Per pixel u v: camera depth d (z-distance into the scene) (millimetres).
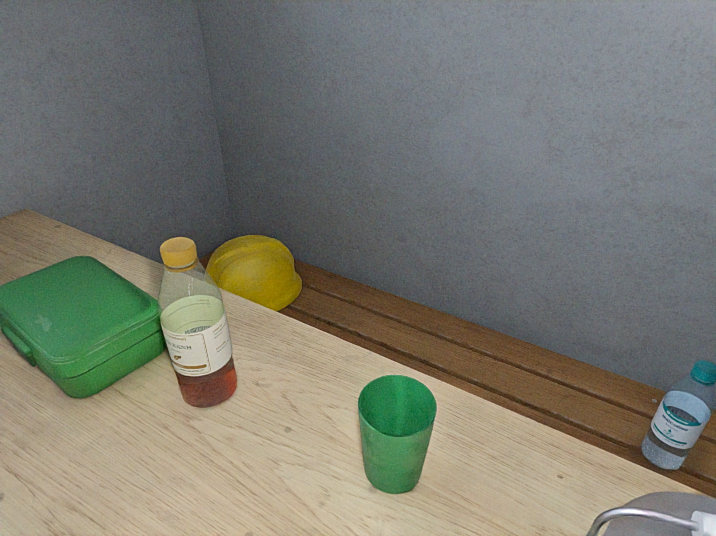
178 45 1183
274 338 683
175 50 1180
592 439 911
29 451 536
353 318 1188
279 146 1274
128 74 1097
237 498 491
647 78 803
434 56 960
